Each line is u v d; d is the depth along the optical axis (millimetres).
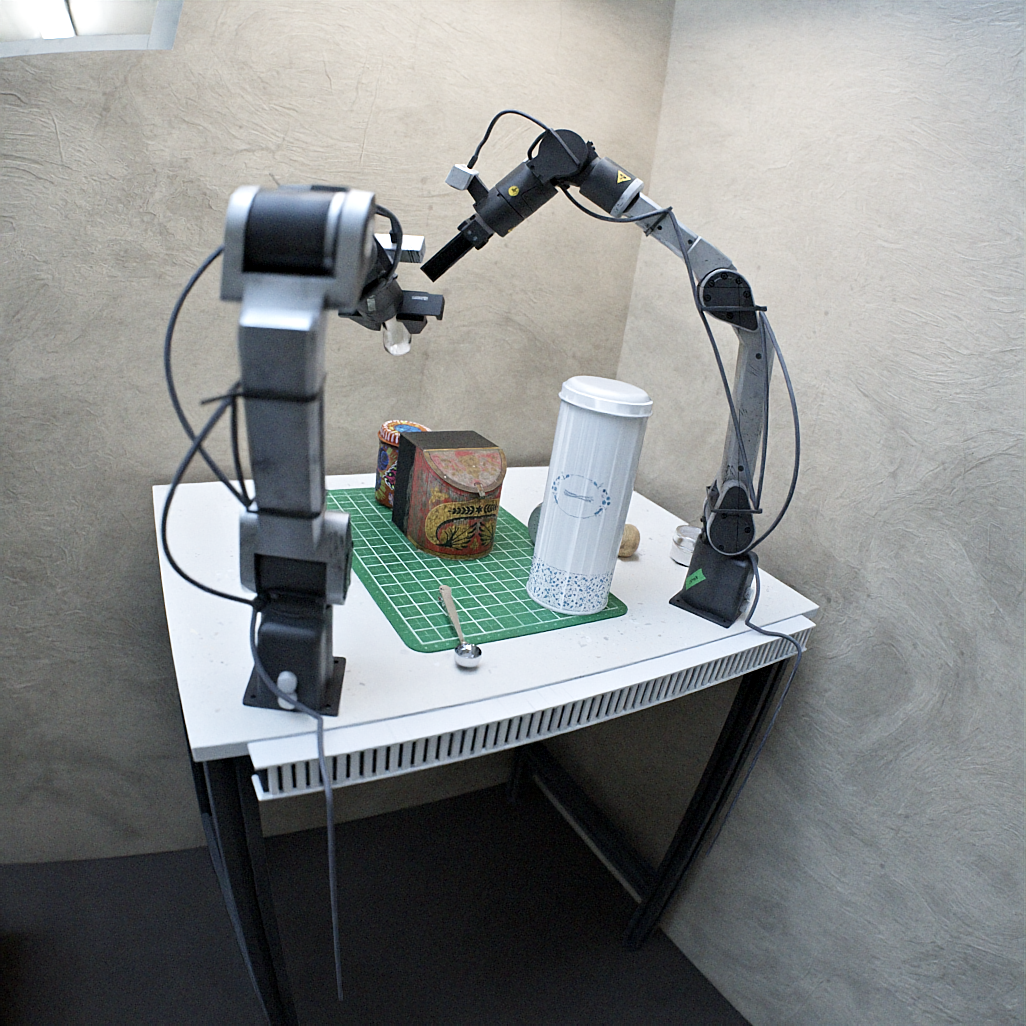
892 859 830
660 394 1277
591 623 802
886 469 866
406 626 731
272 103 851
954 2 586
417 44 910
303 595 551
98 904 1081
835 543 955
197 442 419
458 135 1017
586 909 1363
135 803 1199
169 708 1165
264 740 533
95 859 1192
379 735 569
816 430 973
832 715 959
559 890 1412
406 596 791
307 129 897
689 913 1238
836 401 935
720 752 1036
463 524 880
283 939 1155
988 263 675
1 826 1037
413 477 904
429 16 895
